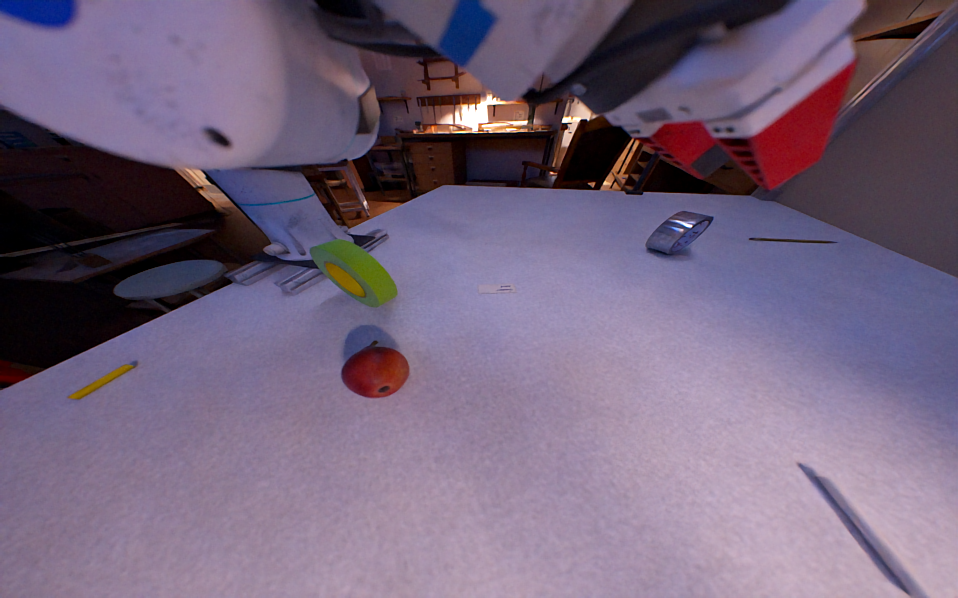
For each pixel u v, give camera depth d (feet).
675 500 0.566
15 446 0.699
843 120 2.014
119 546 0.524
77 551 0.520
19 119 6.698
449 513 0.556
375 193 12.300
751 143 0.318
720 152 0.485
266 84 0.222
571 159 4.956
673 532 0.522
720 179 3.921
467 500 0.575
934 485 0.577
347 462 0.646
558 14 0.216
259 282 1.417
